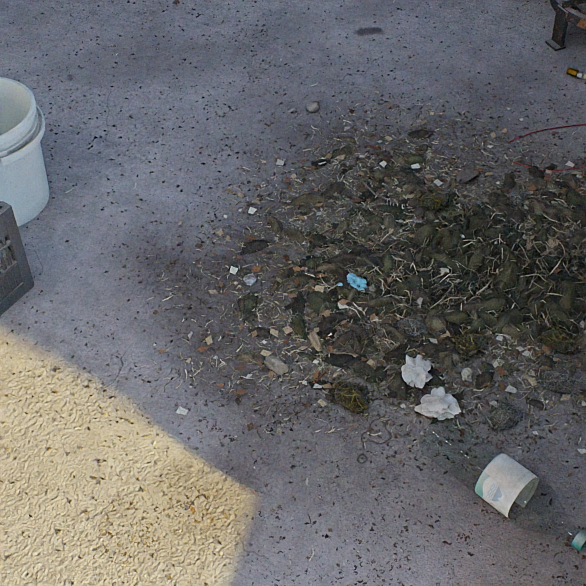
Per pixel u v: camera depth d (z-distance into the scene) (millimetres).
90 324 2100
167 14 2967
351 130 2539
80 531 1754
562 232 2247
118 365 2018
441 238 2220
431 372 1967
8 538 1749
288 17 2932
